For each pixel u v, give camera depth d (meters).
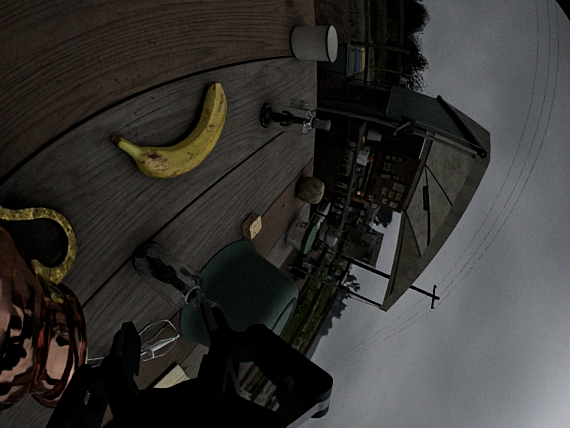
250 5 0.214
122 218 0.208
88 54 0.110
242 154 0.349
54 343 0.088
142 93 0.174
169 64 0.179
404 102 2.023
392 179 4.279
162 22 0.145
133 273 0.244
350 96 3.432
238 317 0.335
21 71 0.069
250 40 0.252
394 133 1.430
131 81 0.157
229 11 0.196
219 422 0.056
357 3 2.681
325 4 1.777
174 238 0.287
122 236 0.215
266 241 0.566
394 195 4.481
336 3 2.003
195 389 0.069
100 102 0.142
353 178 2.369
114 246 0.210
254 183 0.414
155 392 0.073
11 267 0.064
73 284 0.174
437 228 3.132
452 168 2.593
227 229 0.392
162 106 0.198
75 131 0.134
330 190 5.048
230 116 0.290
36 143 0.107
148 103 0.183
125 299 0.242
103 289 0.210
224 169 0.325
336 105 2.255
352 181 2.365
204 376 0.076
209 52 0.210
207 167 0.293
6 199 0.096
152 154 0.192
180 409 0.064
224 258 0.392
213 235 0.362
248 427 0.055
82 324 0.120
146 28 0.137
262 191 0.452
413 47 5.700
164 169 0.206
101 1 0.087
